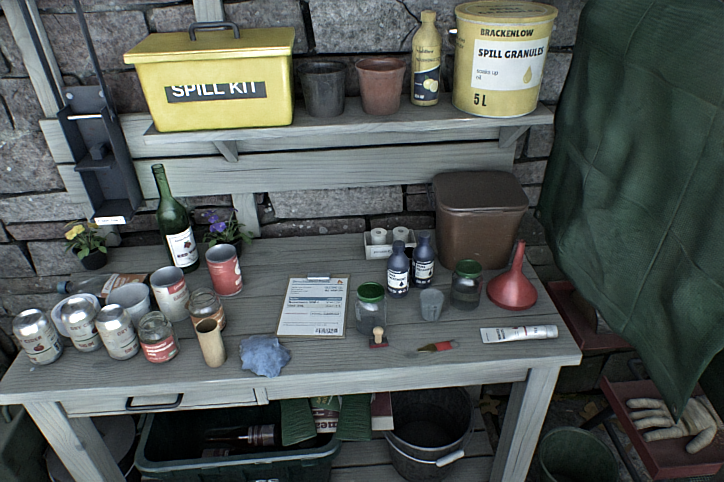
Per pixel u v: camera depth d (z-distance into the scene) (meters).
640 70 0.886
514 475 1.343
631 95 0.919
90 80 1.184
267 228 1.454
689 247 0.791
